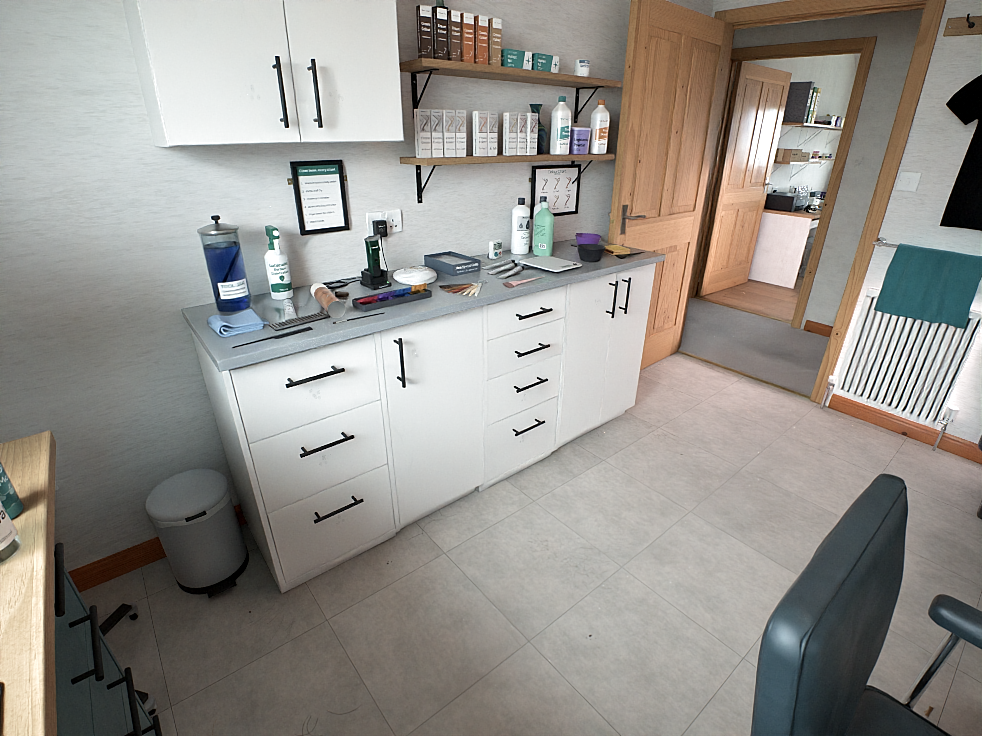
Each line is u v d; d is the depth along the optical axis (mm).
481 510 2003
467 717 1273
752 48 3612
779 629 523
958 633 766
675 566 1738
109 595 1592
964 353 2163
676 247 2995
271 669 1382
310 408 1421
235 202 1529
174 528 1482
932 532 1866
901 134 2179
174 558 1544
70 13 1136
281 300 1604
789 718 534
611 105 2428
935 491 2091
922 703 1275
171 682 1335
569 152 2196
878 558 632
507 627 1519
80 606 926
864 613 640
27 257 1248
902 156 2207
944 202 2139
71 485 1495
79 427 1458
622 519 1957
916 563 1727
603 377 2352
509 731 1241
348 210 1772
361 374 1492
